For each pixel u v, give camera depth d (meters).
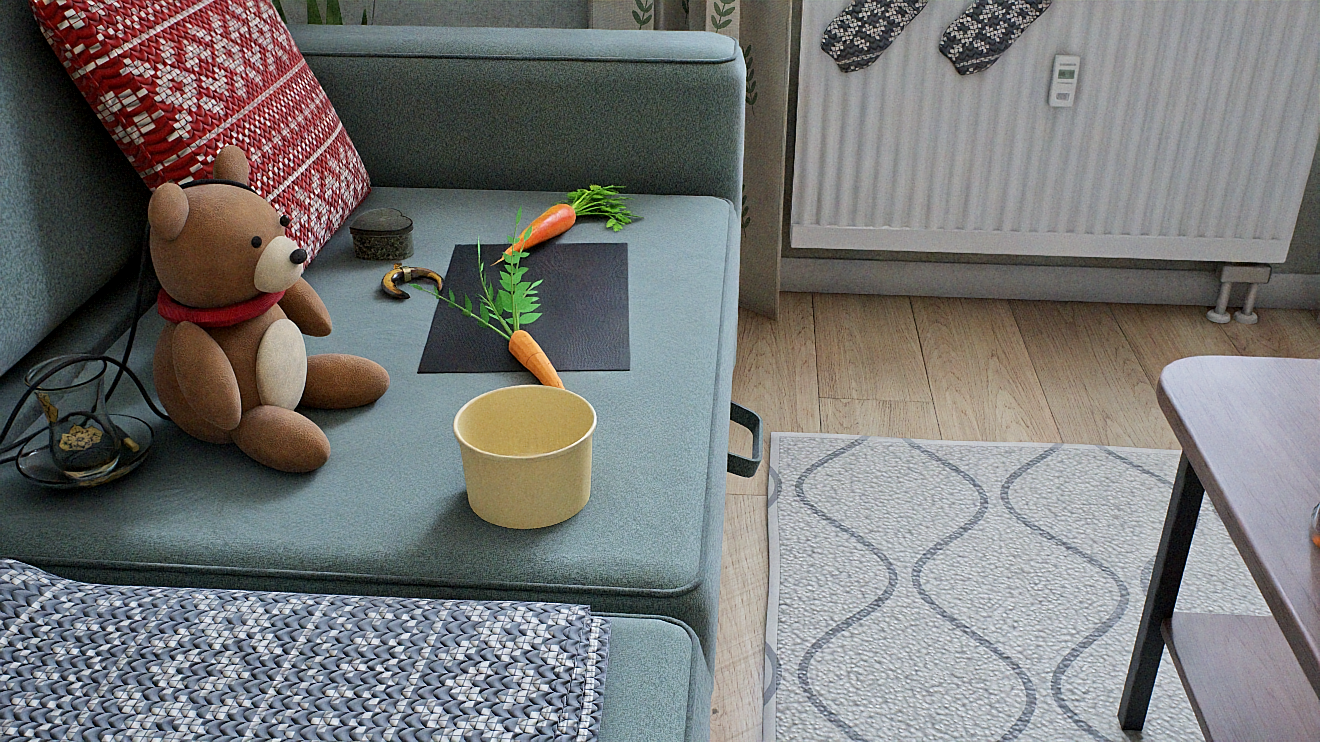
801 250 2.411
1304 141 2.132
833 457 1.888
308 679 0.807
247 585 0.952
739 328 2.300
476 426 1.029
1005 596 1.603
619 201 1.623
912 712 1.417
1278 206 2.189
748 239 2.273
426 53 1.636
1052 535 1.719
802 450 1.906
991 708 1.425
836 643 1.516
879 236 2.278
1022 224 2.245
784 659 1.491
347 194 1.495
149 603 0.877
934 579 1.633
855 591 1.605
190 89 1.256
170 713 0.780
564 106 1.638
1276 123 2.119
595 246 1.486
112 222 1.324
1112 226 2.235
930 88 2.139
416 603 0.882
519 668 0.812
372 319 1.315
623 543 0.966
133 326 1.070
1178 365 1.227
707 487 1.051
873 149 2.205
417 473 1.054
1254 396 1.173
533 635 0.840
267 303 1.047
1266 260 2.239
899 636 1.531
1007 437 1.960
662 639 0.870
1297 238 2.317
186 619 0.858
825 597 1.594
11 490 1.031
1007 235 2.256
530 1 2.220
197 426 1.062
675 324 1.304
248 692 0.797
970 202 2.233
